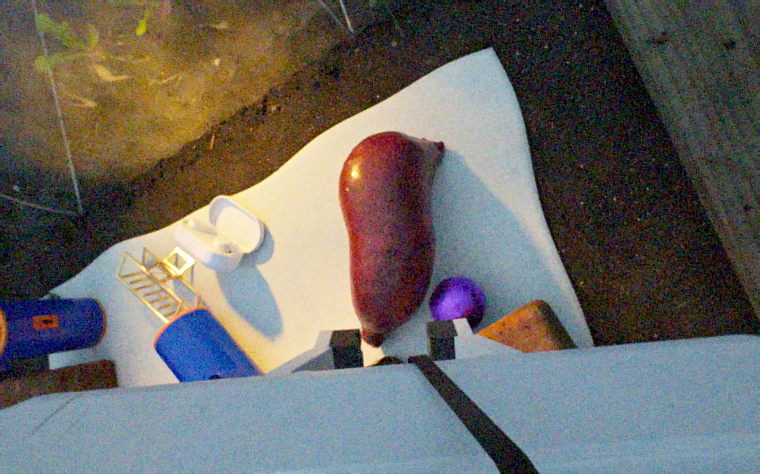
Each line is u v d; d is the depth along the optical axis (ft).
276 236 1.439
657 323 1.023
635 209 1.054
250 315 1.463
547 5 1.158
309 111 1.425
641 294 1.037
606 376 0.328
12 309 1.485
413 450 0.270
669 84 0.835
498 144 1.179
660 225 1.028
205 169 1.584
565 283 1.097
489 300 1.167
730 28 0.804
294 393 0.342
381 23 1.334
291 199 1.424
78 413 0.340
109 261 1.741
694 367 0.330
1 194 1.570
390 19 1.326
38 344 1.529
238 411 0.325
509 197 1.161
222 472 0.265
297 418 0.311
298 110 1.443
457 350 0.483
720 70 0.806
